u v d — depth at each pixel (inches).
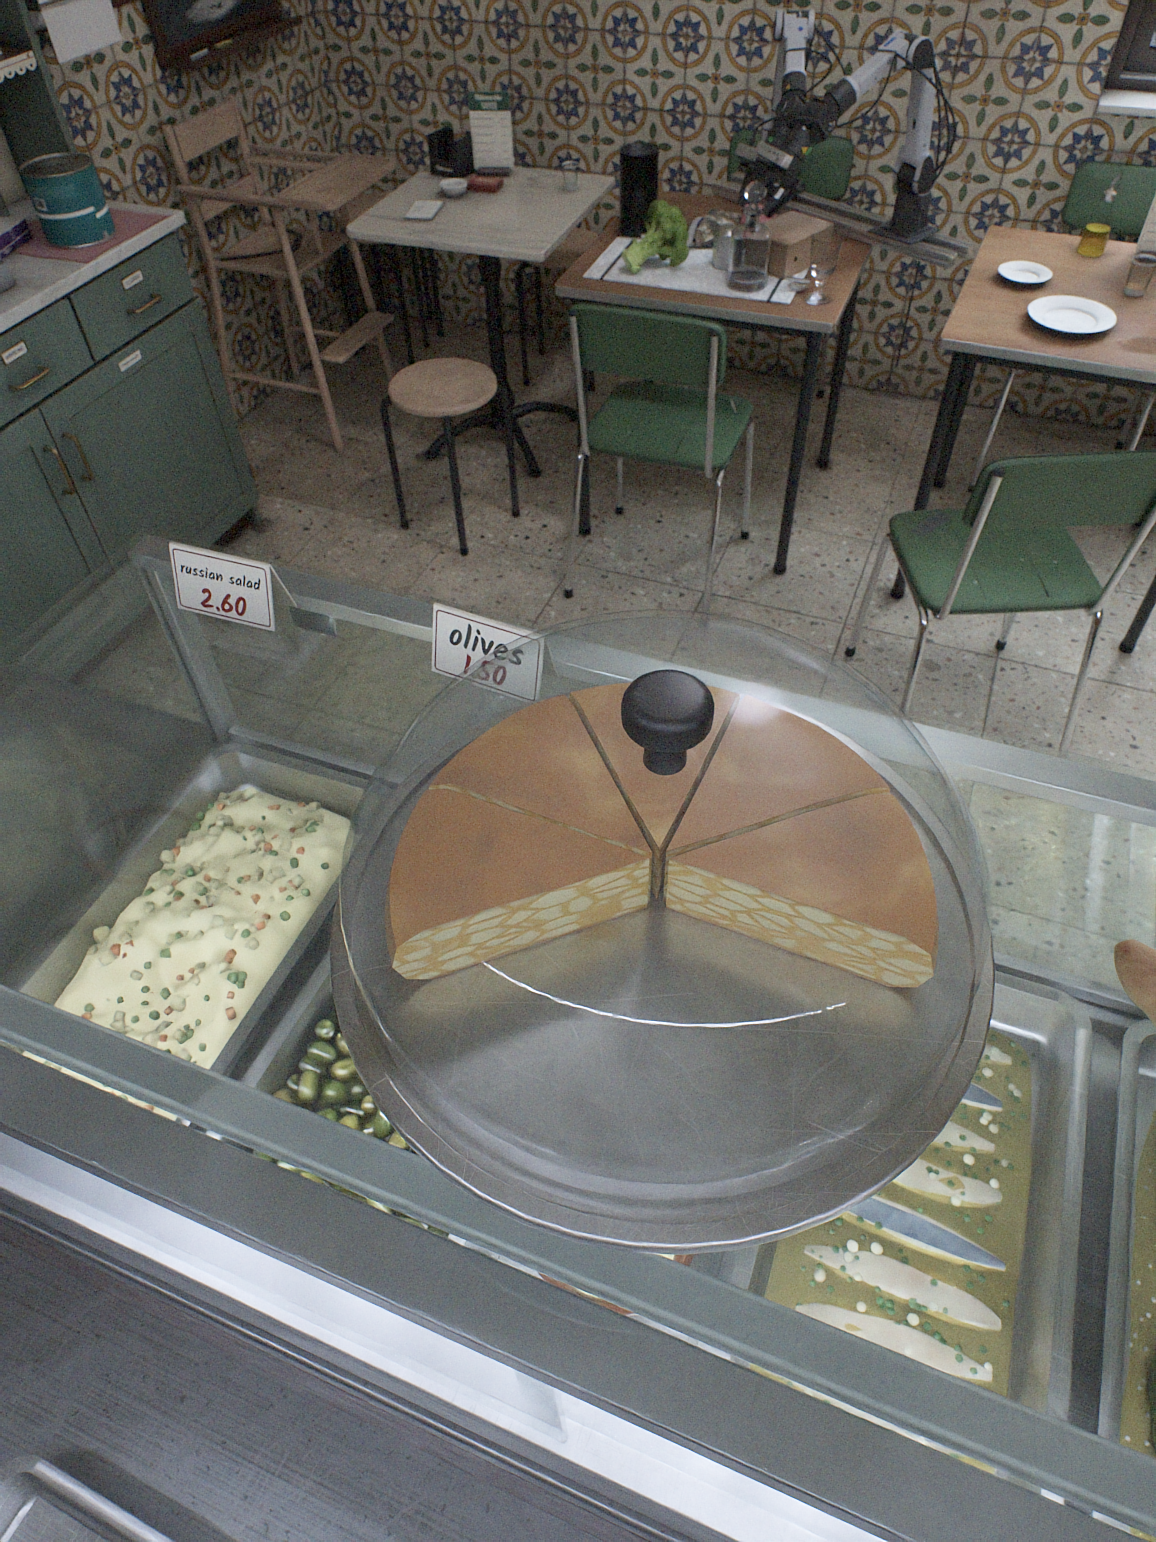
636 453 99.49
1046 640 105.37
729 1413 14.30
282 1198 16.46
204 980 27.49
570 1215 13.66
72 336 89.66
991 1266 23.07
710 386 89.40
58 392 90.12
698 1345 22.38
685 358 88.94
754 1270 22.22
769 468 128.67
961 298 93.58
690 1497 20.07
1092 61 107.59
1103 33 105.67
